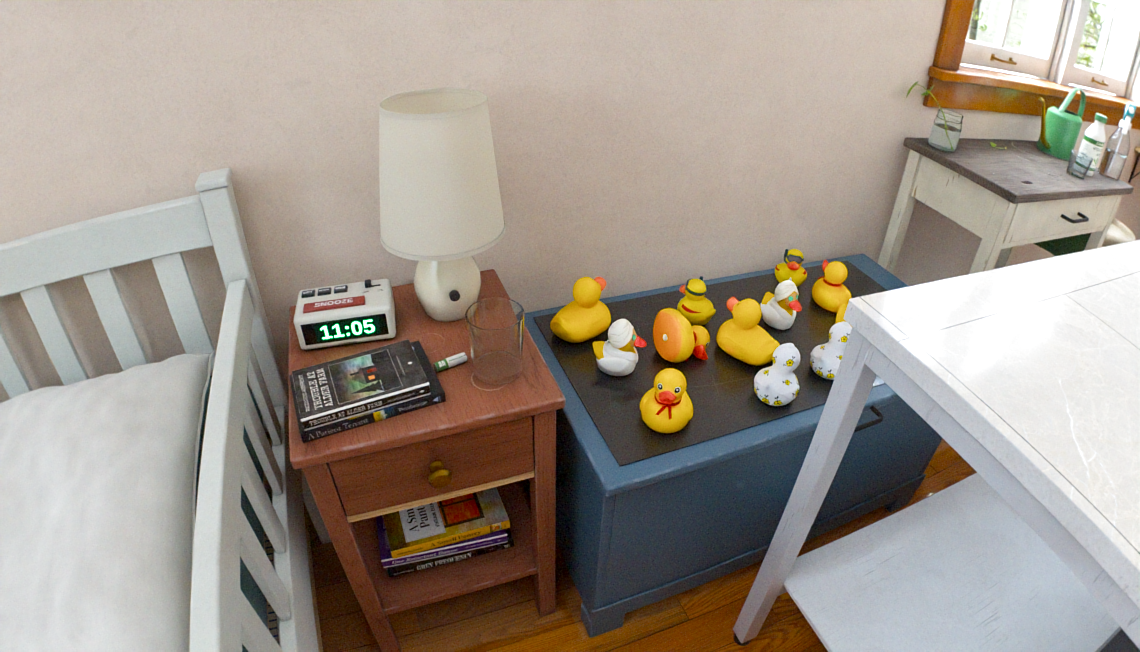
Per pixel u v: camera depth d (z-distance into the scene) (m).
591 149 1.070
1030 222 1.188
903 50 1.195
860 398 0.747
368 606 0.955
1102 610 0.919
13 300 0.768
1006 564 1.027
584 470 0.956
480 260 1.114
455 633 1.142
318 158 0.889
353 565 0.881
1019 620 0.924
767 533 1.188
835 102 1.211
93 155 0.725
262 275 0.957
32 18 0.571
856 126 1.272
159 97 0.729
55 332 0.793
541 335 1.111
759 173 1.246
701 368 1.051
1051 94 1.407
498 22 0.877
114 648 0.431
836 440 0.784
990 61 1.412
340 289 0.900
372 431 0.755
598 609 1.086
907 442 1.228
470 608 1.191
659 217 1.215
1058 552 0.470
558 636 1.153
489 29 0.878
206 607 0.450
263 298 0.980
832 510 1.261
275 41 0.761
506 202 1.067
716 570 1.181
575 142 1.050
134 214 0.760
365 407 0.750
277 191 0.890
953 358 0.609
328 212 0.946
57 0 0.578
